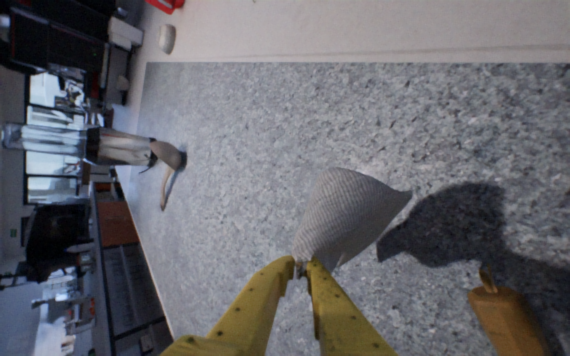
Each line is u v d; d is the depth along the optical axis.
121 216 3.026
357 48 0.257
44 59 1.178
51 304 5.328
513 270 0.157
